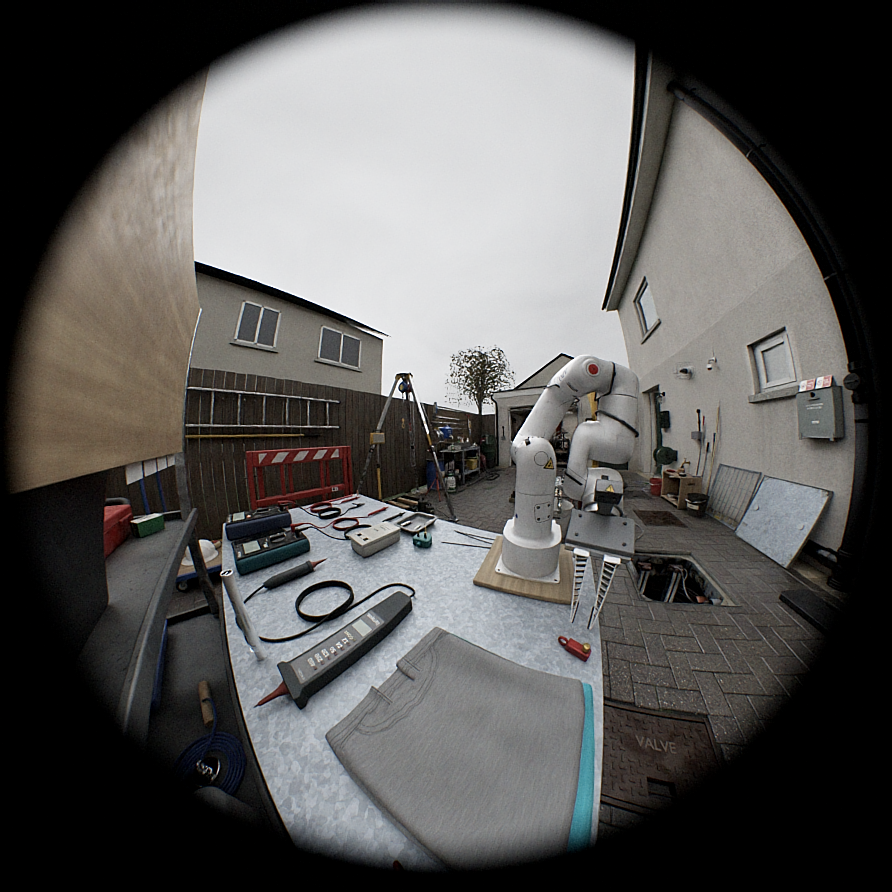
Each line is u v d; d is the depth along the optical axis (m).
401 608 0.240
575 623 0.197
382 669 0.154
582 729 0.061
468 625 0.227
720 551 0.754
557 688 0.102
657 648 0.416
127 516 0.175
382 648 0.185
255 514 0.457
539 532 0.320
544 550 0.298
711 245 0.791
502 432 6.139
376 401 2.950
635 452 3.936
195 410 1.097
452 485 3.479
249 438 1.517
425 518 0.636
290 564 0.338
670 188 0.865
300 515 0.613
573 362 0.319
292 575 0.290
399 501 2.973
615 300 3.888
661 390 2.714
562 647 0.165
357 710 0.099
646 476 3.277
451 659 0.159
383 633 0.201
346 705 0.104
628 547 0.207
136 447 0.127
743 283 0.632
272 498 1.369
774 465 0.605
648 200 1.286
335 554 0.407
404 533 0.541
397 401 3.335
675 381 2.215
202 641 0.218
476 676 0.136
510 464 6.048
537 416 0.446
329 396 2.295
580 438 0.337
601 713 0.075
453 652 0.167
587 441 0.324
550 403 0.433
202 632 0.240
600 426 0.317
